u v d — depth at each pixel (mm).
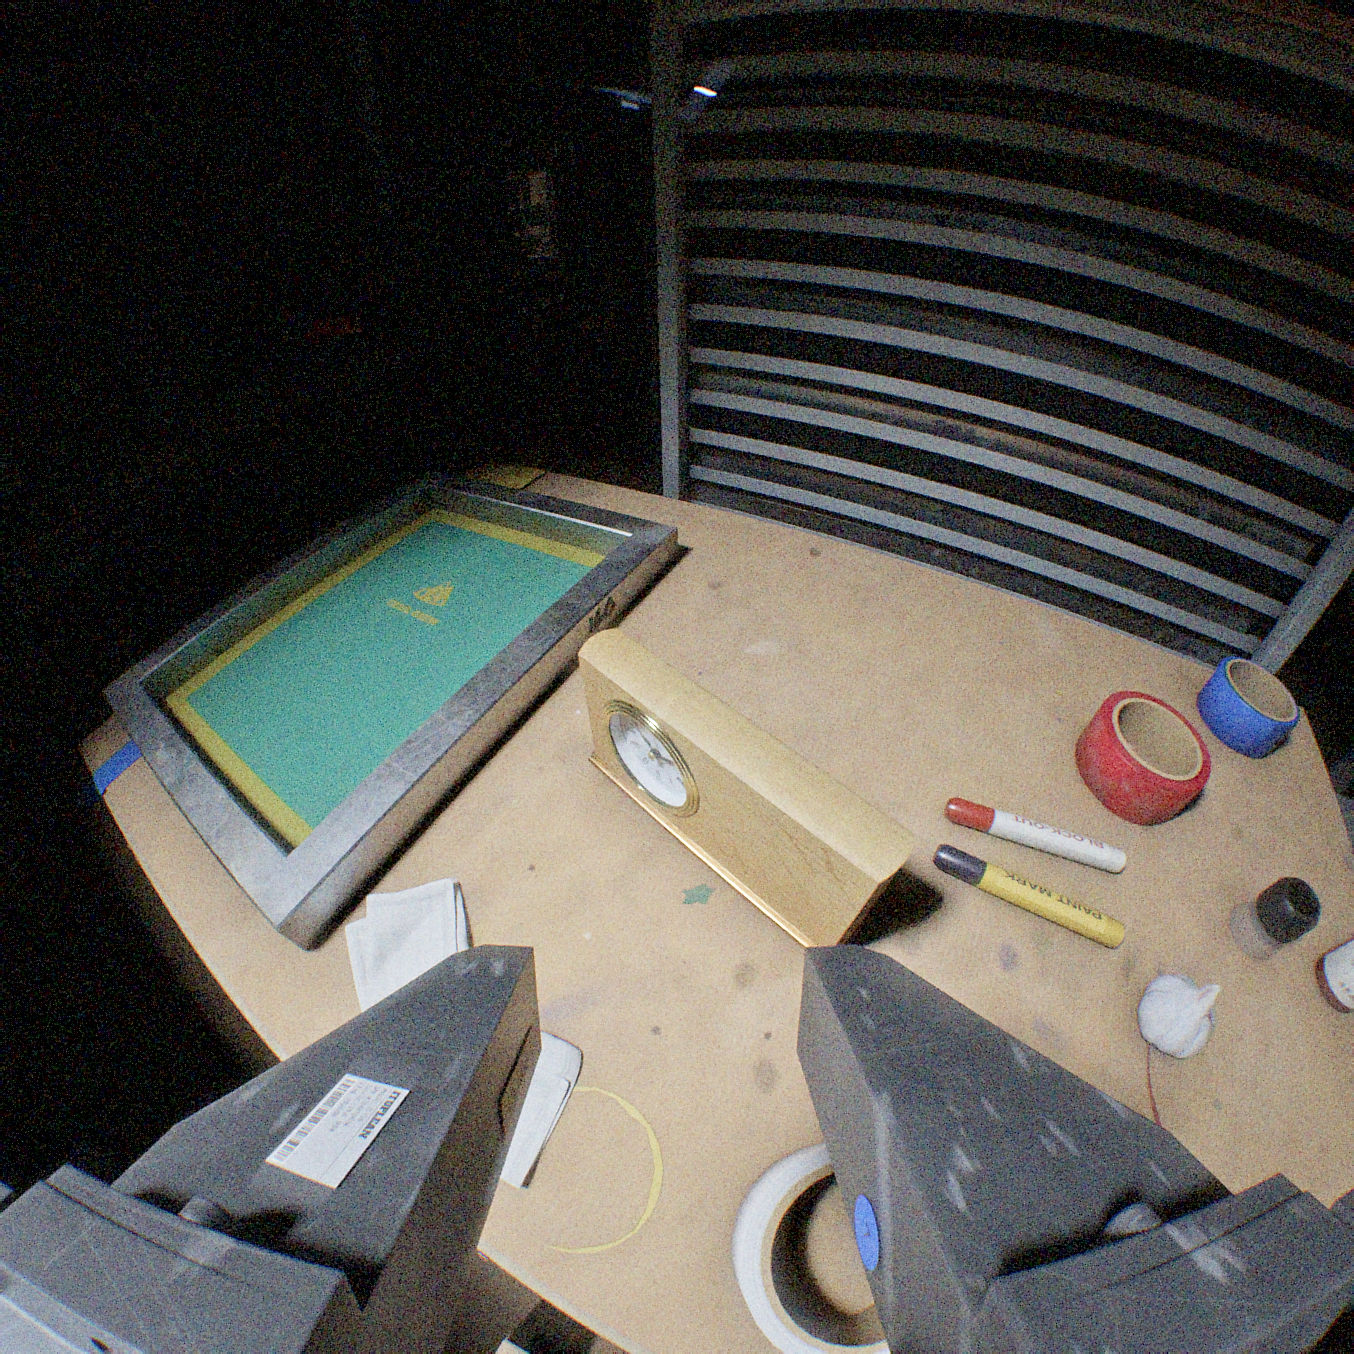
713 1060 261
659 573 586
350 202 4165
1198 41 195
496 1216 202
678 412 686
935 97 352
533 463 3029
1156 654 473
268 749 425
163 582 1967
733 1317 166
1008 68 297
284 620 561
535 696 455
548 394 4049
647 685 308
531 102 5203
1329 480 331
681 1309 170
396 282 2428
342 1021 272
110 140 2240
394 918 318
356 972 294
